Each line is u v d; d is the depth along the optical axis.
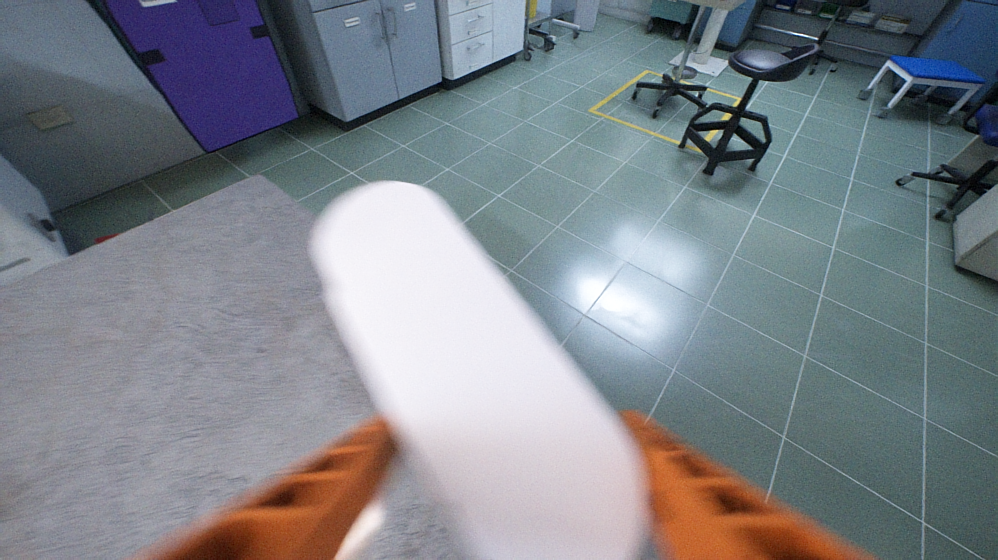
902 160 2.521
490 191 2.120
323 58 2.119
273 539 0.070
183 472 0.508
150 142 2.035
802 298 1.689
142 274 0.728
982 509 1.157
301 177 2.136
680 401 1.348
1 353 0.610
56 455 0.516
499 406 0.113
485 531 0.098
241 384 0.592
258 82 1.954
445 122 2.619
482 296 0.131
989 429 1.325
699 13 2.444
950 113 2.829
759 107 2.974
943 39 2.888
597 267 1.765
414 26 2.434
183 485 0.498
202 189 2.031
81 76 1.728
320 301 0.703
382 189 0.158
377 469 0.104
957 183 2.153
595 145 2.494
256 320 0.670
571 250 1.833
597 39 3.892
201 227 0.820
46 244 1.215
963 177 2.167
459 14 2.585
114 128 1.898
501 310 0.128
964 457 1.258
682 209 2.079
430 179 2.172
